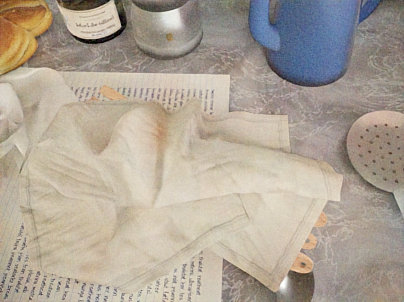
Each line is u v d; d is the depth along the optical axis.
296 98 0.503
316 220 0.361
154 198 0.376
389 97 0.503
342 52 0.479
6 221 0.408
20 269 0.379
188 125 0.403
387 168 0.439
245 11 0.607
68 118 0.410
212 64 0.540
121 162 0.373
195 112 0.435
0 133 0.434
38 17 0.552
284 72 0.509
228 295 0.364
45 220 0.406
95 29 0.540
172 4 0.480
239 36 0.573
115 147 0.376
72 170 0.400
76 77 0.527
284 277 0.353
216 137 0.455
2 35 0.509
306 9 0.430
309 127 0.476
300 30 0.452
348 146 0.446
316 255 0.385
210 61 0.543
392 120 0.467
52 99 0.487
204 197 0.366
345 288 0.367
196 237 0.365
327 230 0.400
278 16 0.472
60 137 0.413
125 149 0.384
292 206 0.366
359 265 0.379
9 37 0.512
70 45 0.564
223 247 0.369
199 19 0.539
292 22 0.453
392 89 0.511
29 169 0.416
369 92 0.509
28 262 0.383
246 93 0.509
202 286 0.369
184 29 0.513
